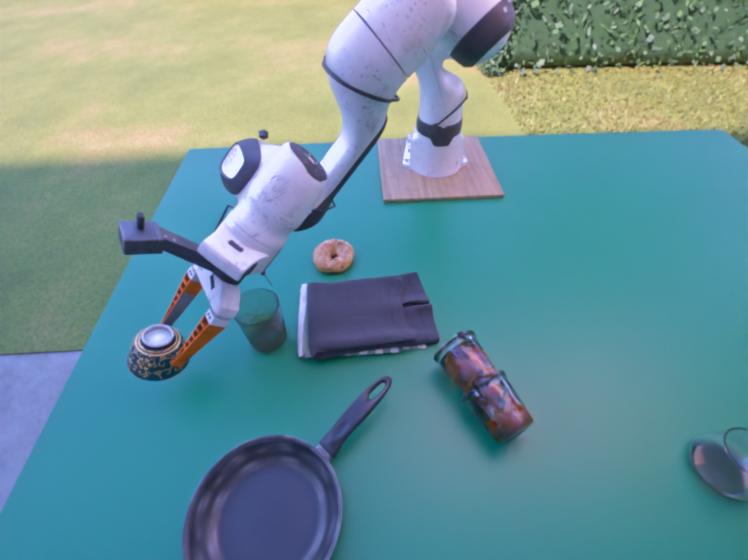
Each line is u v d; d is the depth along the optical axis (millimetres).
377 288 758
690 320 728
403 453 572
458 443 581
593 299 765
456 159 1034
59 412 617
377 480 547
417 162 1039
